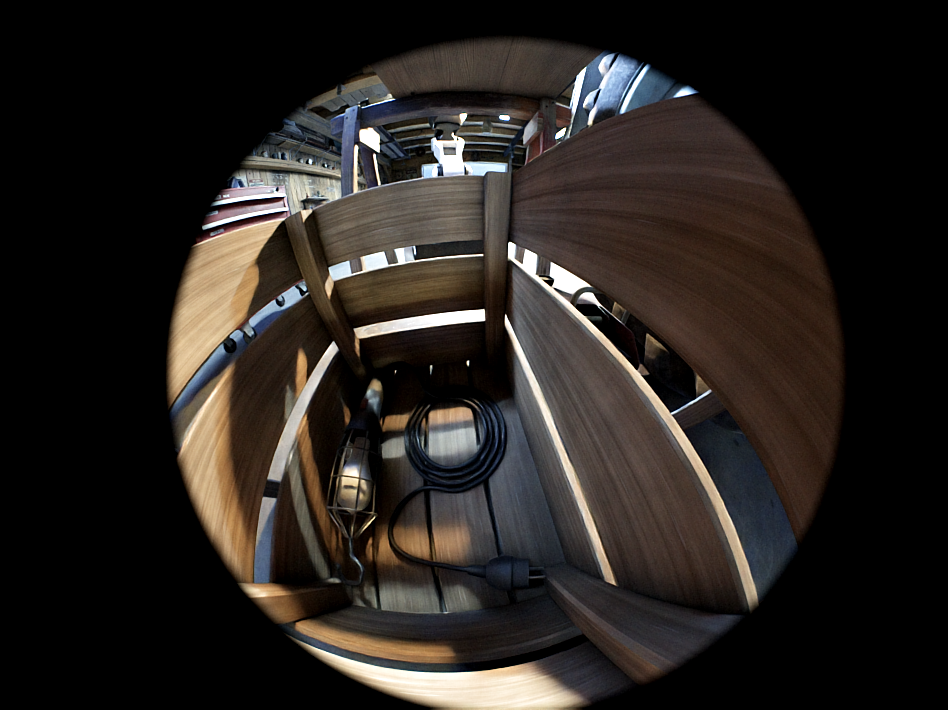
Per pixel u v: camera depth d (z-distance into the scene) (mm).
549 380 166
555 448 173
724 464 226
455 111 234
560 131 2470
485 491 222
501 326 316
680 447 50
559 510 170
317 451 172
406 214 177
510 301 260
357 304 244
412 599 108
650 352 349
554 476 178
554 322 140
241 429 65
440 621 84
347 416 264
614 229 62
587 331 103
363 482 170
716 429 292
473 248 893
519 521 194
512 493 220
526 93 186
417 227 195
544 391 181
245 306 72
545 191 104
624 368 79
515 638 58
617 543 78
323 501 151
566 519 153
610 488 90
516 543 174
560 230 103
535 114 252
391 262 721
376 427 229
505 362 361
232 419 57
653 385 391
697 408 155
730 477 202
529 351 210
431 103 183
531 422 239
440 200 177
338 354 257
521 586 118
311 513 122
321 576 81
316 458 166
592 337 99
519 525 190
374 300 250
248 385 81
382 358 334
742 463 215
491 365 379
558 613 82
